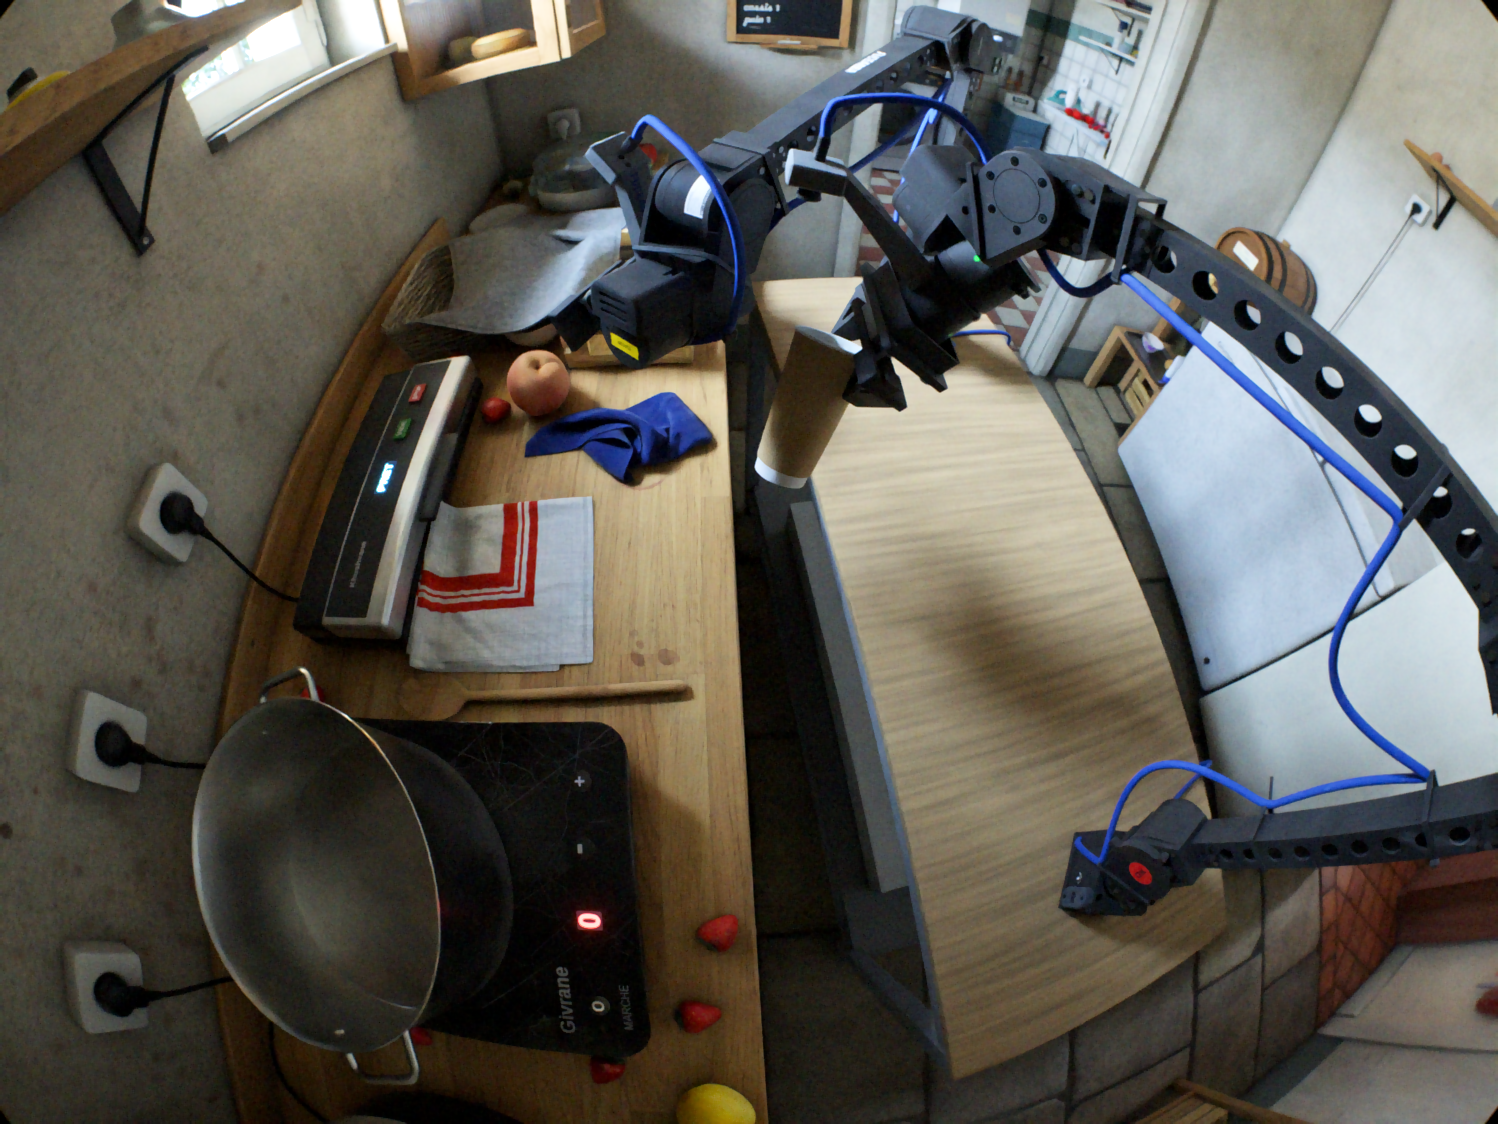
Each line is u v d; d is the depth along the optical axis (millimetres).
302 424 568
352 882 328
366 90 490
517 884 351
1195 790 512
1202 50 614
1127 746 549
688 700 489
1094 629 623
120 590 264
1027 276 292
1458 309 410
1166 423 1448
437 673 476
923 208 312
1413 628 513
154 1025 136
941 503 707
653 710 484
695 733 475
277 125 344
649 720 479
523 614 519
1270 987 802
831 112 239
